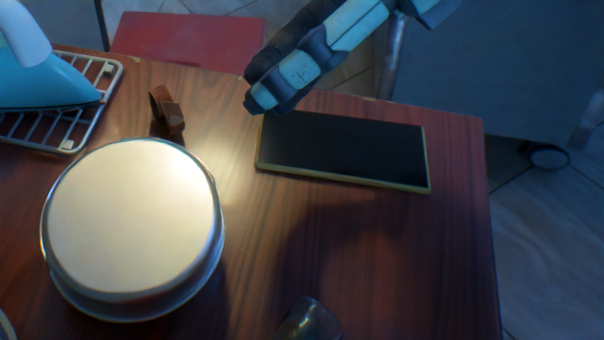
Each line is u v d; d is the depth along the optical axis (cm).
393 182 57.5
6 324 50.2
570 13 116.0
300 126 63.1
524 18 118.9
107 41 158.7
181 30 121.5
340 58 45.9
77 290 46.6
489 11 119.8
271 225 56.4
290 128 63.0
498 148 147.7
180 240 48.4
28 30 62.2
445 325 49.3
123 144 55.8
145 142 55.7
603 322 119.3
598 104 126.8
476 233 54.5
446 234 54.6
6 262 56.2
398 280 52.0
